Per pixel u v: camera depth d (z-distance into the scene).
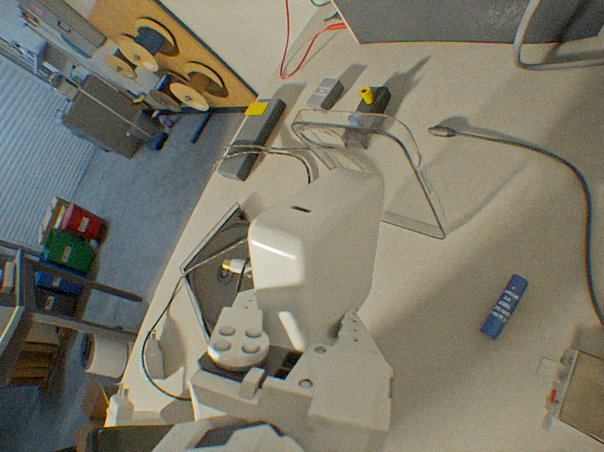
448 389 0.202
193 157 2.264
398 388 0.223
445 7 0.266
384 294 0.261
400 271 0.260
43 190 3.933
